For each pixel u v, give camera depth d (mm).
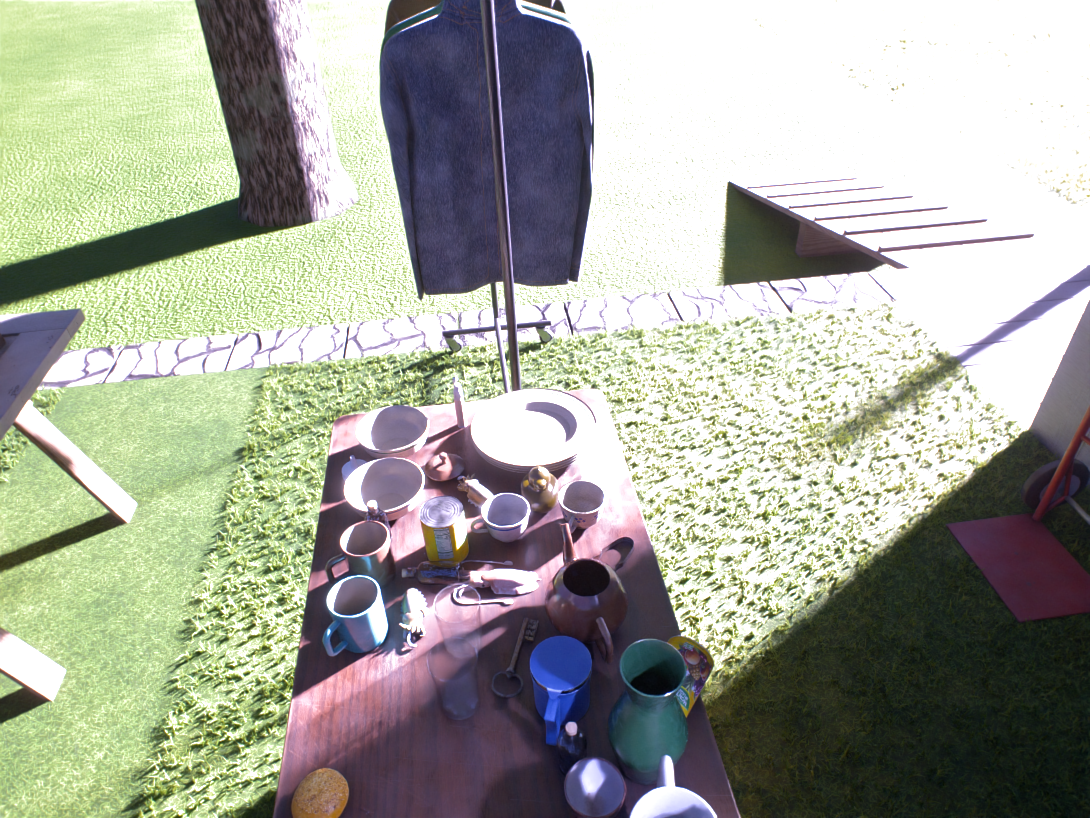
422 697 1121
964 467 2514
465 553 1326
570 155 1810
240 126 5320
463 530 1296
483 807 991
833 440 2659
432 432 1616
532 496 1395
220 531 2400
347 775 1032
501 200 1627
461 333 3160
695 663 1069
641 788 1003
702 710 1088
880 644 1998
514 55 1669
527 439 1548
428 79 1680
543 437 1551
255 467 2654
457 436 1602
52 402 3035
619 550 1333
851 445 2635
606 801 978
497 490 1466
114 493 2465
